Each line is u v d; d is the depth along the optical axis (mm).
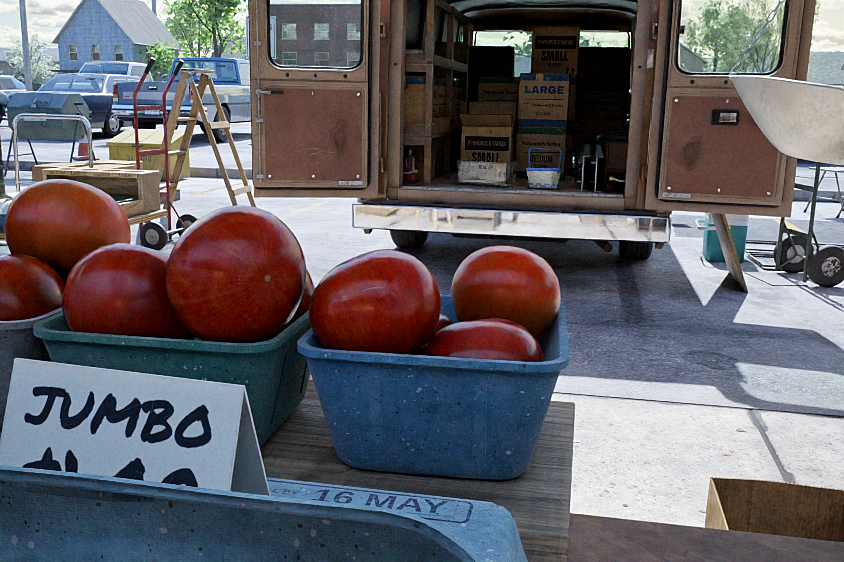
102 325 459
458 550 126
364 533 165
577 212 4568
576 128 7704
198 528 171
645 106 4507
